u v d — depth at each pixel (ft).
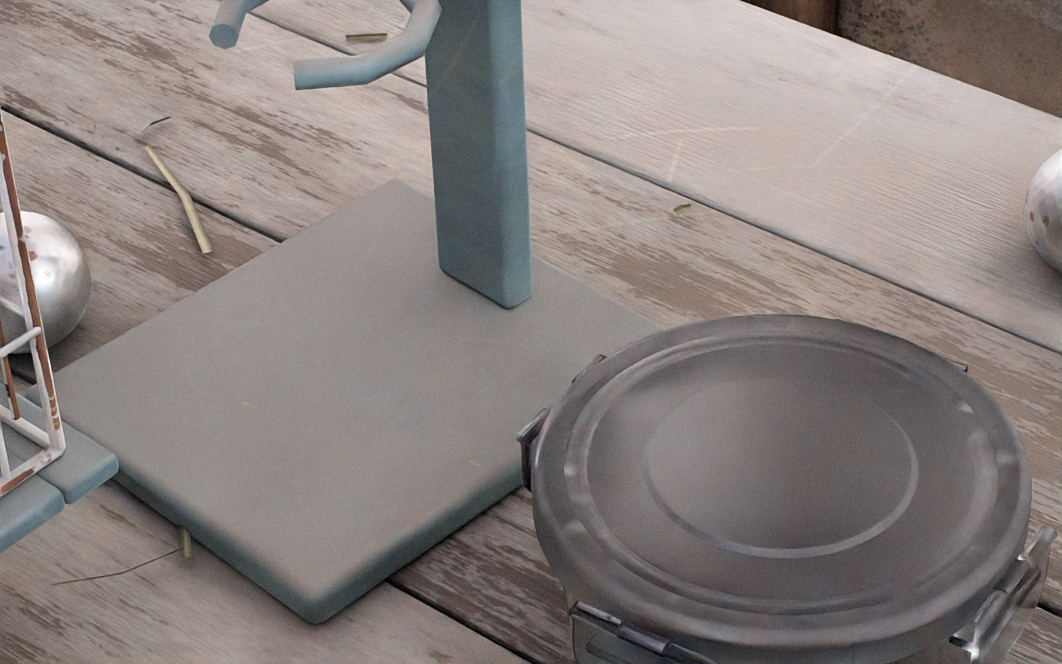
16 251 1.841
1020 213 2.647
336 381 2.410
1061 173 2.484
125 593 2.249
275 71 2.920
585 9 2.998
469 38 2.314
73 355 2.519
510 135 2.361
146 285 2.606
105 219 2.700
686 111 2.820
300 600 2.192
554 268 2.540
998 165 2.716
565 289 2.510
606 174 2.733
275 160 2.777
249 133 2.820
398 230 2.598
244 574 2.249
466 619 2.213
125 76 2.922
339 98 2.870
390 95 2.871
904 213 2.654
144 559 2.283
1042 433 2.375
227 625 2.213
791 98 2.833
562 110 2.830
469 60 2.330
